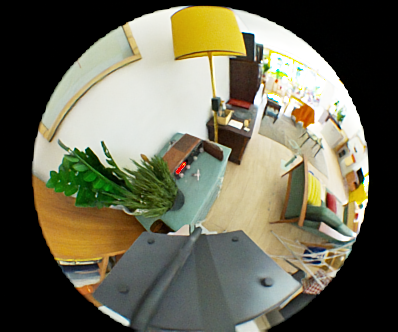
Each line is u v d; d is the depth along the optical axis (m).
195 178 0.470
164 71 0.287
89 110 0.124
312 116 0.915
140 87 0.259
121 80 0.162
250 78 0.723
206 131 1.084
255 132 1.562
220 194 1.211
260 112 1.841
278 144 1.383
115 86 0.160
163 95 0.393
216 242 0.062
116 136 0.296
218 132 1.022
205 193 0.433
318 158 1.066
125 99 0.239
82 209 0.158
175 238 0.067
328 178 0.820
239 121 0.919
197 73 0.464
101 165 0.215
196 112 0.739
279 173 1.173
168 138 0.616
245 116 0.947
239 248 0.051
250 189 1.170
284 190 1.057
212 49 0.118
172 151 0.451
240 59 0.513
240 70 0.680
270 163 1.265
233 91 1.052
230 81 0.915
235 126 0.889
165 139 0.595
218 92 0.864
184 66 0.345
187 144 0.454
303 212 0.444
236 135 0.915
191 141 0.457
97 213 0.232
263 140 1.461
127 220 0.394
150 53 0.147
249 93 0.946
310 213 0.390
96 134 0.202
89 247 0.082
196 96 0.622
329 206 0.365
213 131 1.049
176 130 0.647
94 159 0.192
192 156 0.469
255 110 0.999
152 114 0.411
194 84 0.521
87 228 0.126
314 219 0.396
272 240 0.823
